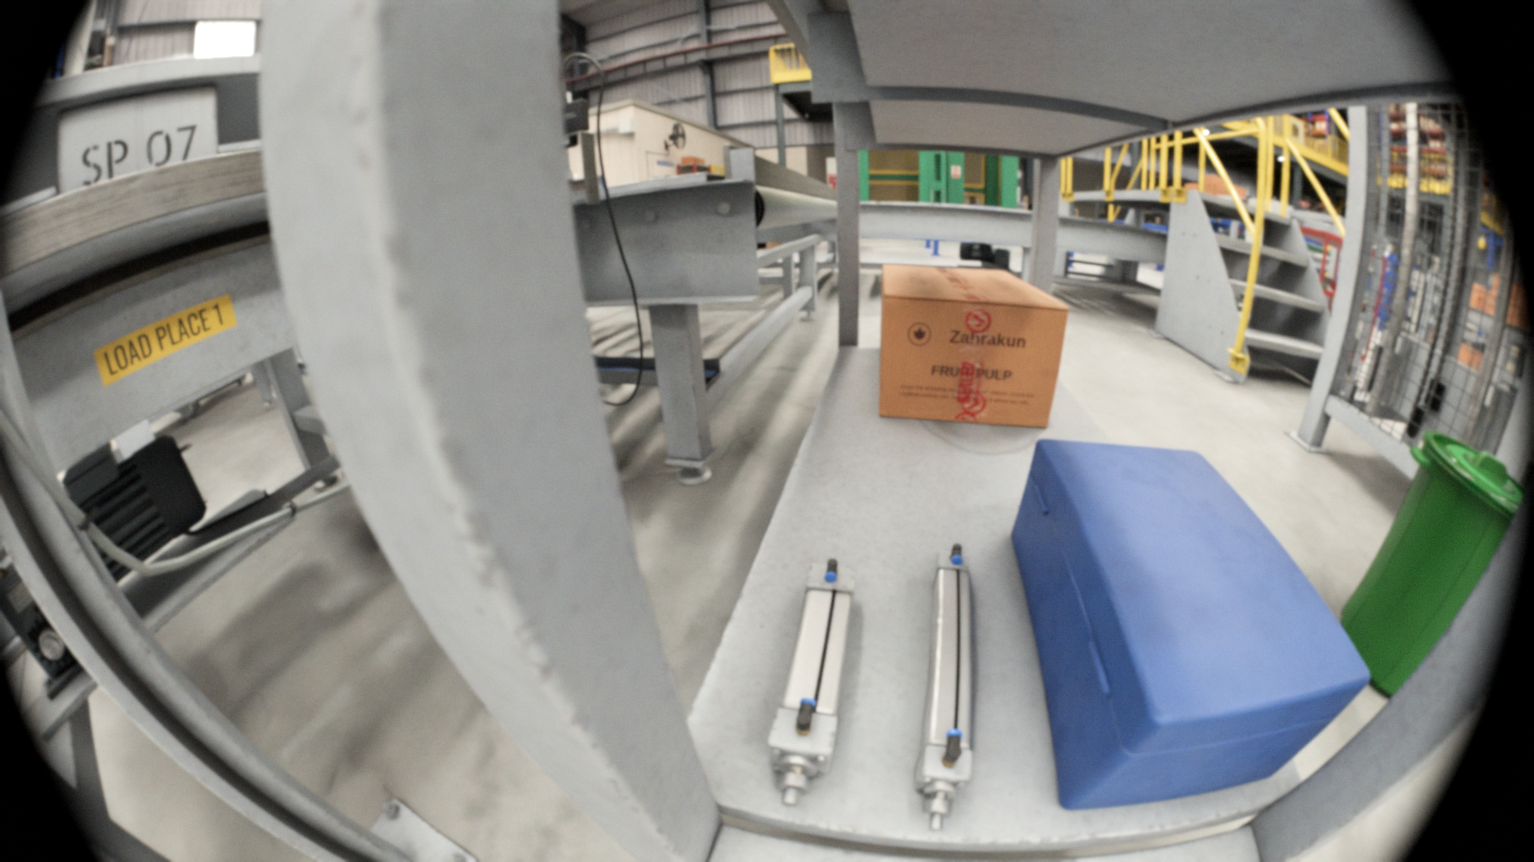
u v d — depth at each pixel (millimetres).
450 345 64
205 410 2016
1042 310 579
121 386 139
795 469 597
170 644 406
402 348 56
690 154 10872
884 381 695
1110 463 336
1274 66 126
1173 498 278
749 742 271
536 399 86
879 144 867
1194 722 128
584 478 103
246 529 215
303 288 59
